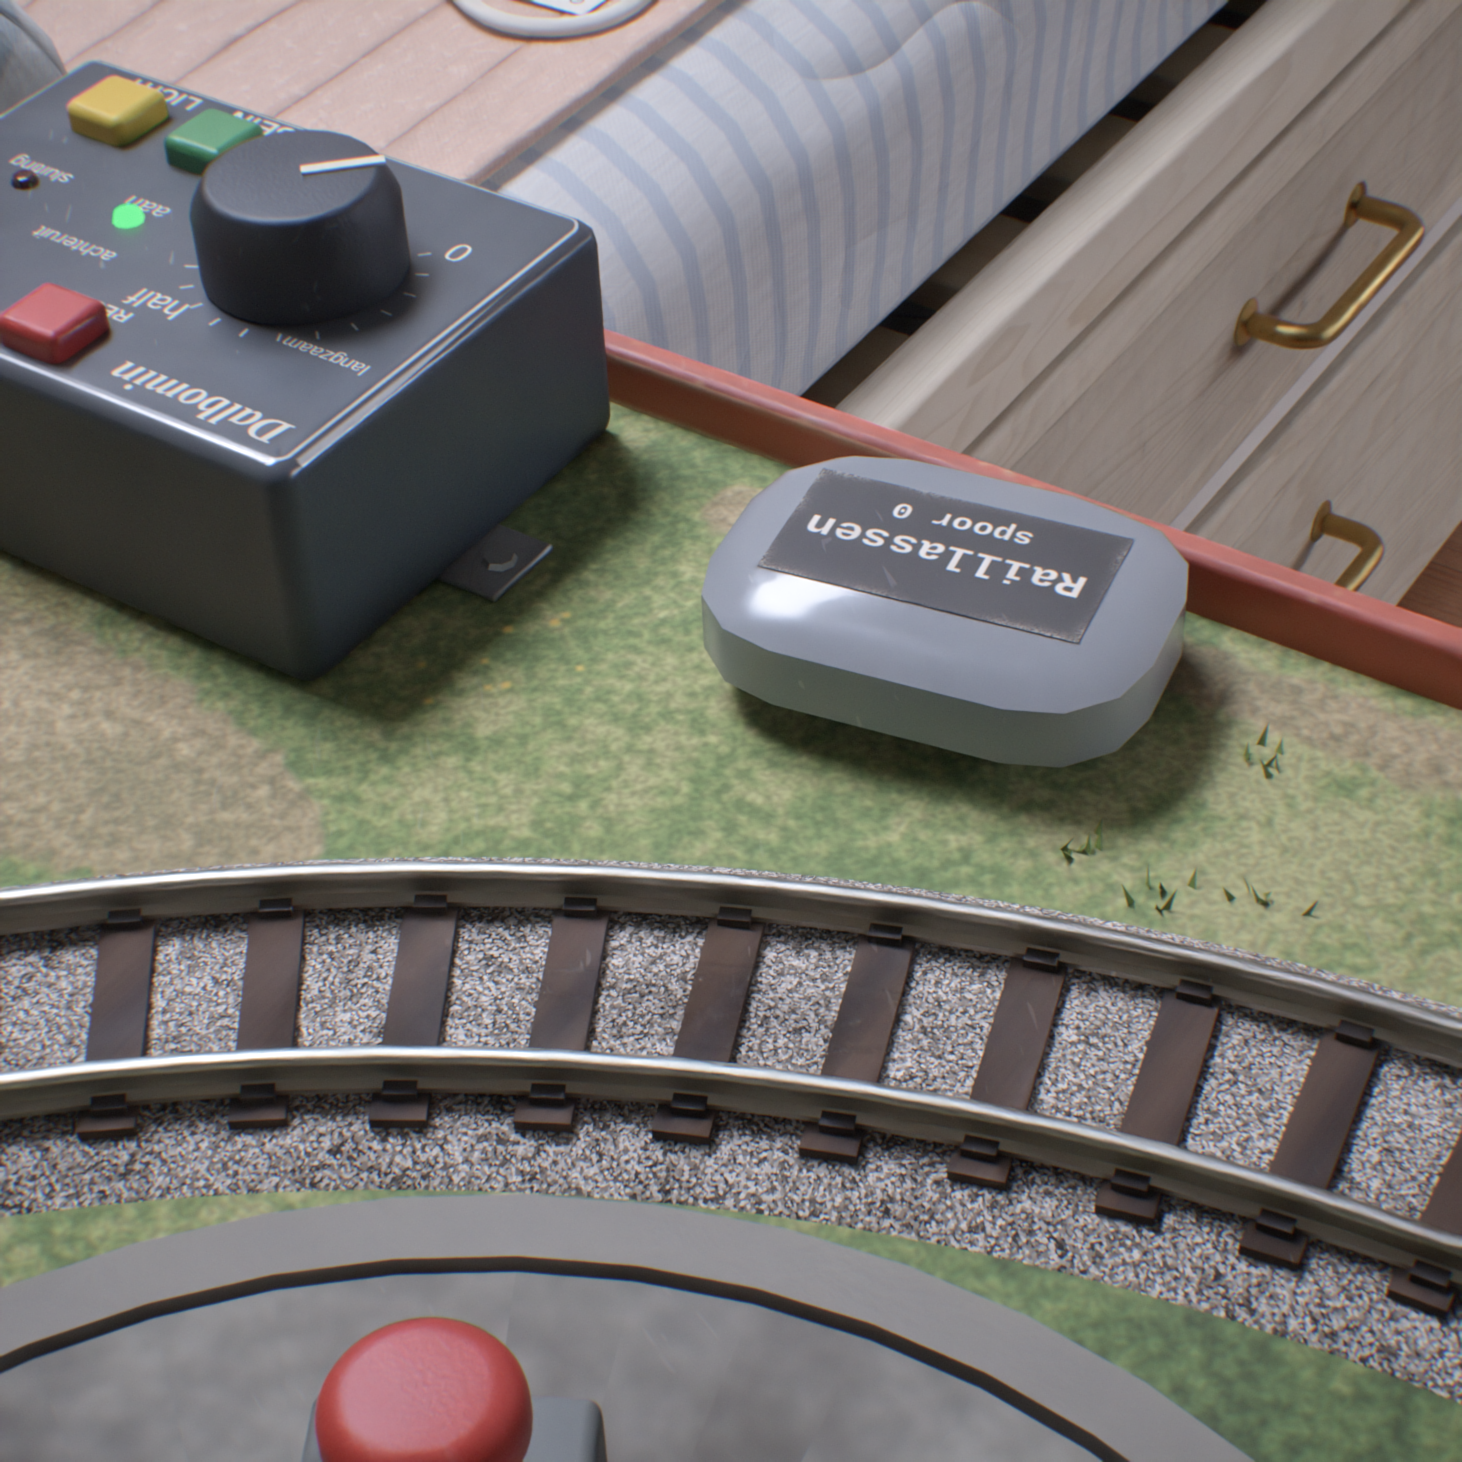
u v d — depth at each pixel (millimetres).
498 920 418
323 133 472
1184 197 1186
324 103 937
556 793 443
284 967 410
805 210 988
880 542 448
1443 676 448
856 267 1032
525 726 454
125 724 458
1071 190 1144
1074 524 450
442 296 468
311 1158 389
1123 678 429
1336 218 1339
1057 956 405
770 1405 355
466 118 923
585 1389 358
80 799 445
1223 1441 348
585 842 435
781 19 992
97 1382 361
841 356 1075
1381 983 408
